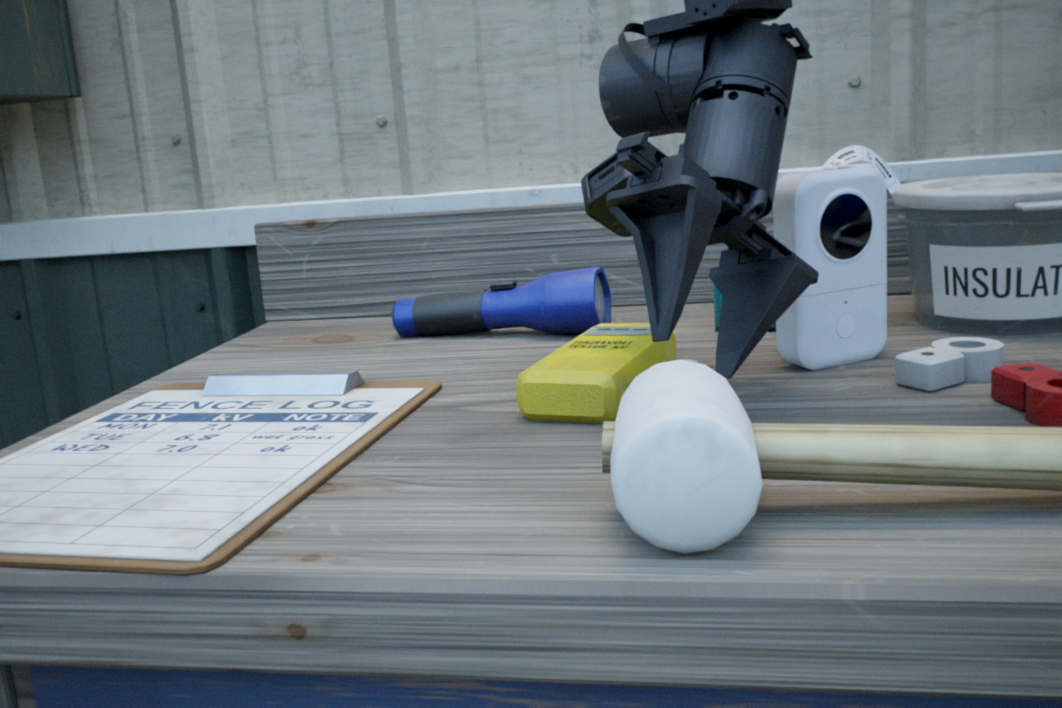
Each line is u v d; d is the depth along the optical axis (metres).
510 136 1.038
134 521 0.508
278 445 0.615
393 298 1.037
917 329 0.800
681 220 0.570
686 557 0.429
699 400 0.430
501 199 1.031
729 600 0.400
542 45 1.013
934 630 0.387
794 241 0.682
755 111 0.594
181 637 0.455
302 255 1.047
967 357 0.641
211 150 1.087
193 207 1.123
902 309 0.878
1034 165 0.928
